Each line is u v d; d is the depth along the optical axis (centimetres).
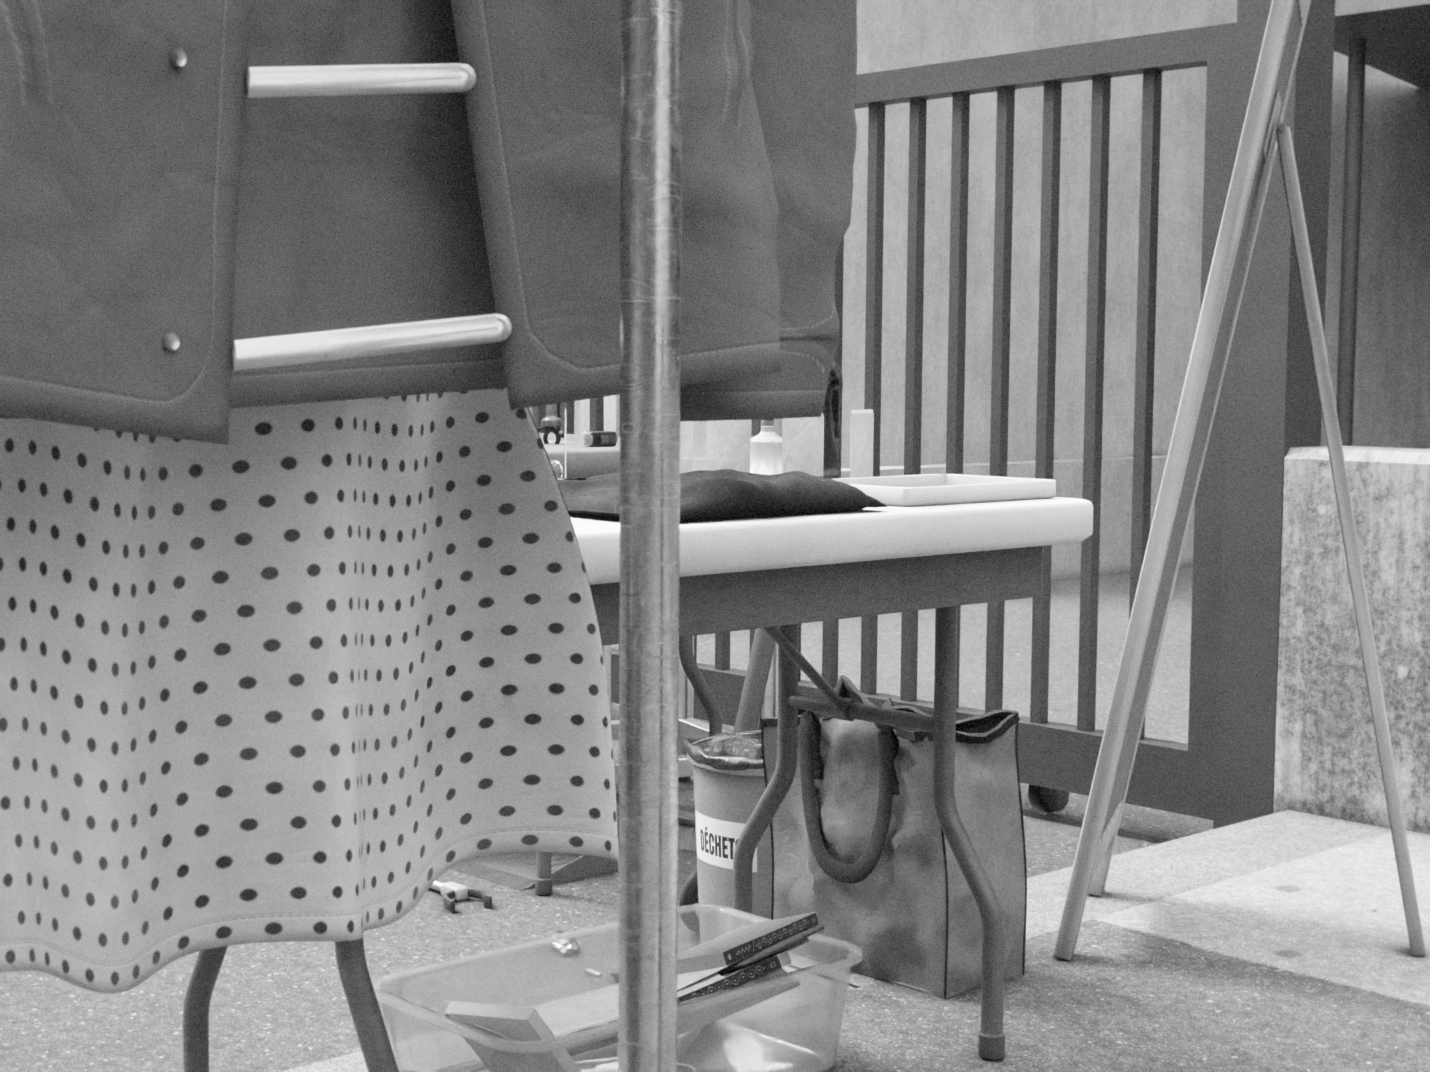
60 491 101.4
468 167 110.7
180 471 110.3
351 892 112.0
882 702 428.1
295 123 102.3
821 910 258.3
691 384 115.7
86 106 87.1
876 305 426.7
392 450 115.4
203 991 196.4
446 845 125.8
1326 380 262.1
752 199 106.8
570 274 105.9
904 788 248.6
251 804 112.3
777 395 116.9
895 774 250.2
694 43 104.8
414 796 120.9
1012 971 254.2
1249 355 355.2
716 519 187.3
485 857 364.3
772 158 115.3
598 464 330.9
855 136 119.0
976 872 223.9
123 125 90.0
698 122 105.0
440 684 124.5
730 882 283.3
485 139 105.3
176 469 110.1
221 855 112.7
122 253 89.3
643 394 82.7
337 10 104.5
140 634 107.4
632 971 85.0
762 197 108.9
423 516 120.6
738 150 106.6
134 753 106.9
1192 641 370.5
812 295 117.7
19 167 83.4
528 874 352.3
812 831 257.5
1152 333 377.4
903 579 204.4
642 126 81.8
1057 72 386.1
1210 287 249.6
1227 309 265.5
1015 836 253.7
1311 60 348.8
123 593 104.5
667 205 82.3
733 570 183.5
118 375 89.6
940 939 245.2
